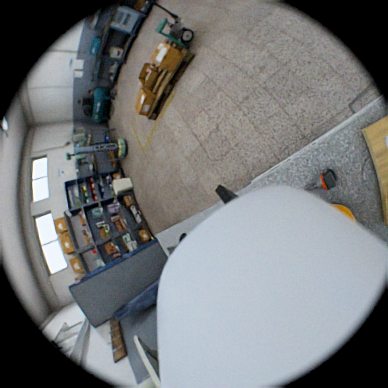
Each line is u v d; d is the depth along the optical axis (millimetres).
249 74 796
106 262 2403
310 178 177
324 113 548
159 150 1955
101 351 310
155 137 1944
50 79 1232
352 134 103
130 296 976
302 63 482
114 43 1622
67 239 1762
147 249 1364
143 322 629
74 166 2703
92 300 718
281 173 213
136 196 3222
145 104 1479
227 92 995
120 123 2970
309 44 353
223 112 1098
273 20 383
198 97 1215
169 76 1207
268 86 747
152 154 2129
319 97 526
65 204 2229
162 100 1573
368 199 102
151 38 1323
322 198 168
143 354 218
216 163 1332
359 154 103
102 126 3839
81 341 344
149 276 1218
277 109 780
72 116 2812
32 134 1742
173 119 1564
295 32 355
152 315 701
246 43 658
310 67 459
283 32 414
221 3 479
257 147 1001
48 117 2070
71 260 1655
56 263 1616
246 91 882
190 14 741
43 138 2065
